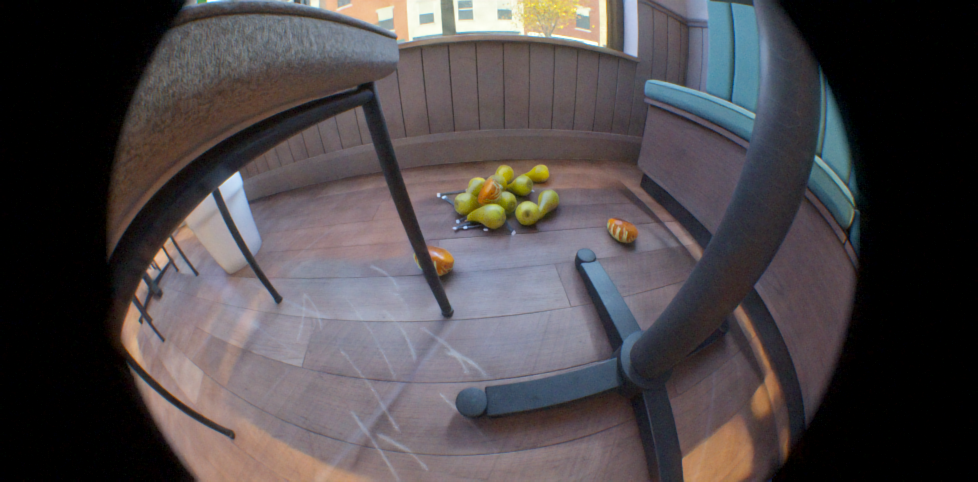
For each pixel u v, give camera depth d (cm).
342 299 46.8
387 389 31.9
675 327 18.9
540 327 41.2
